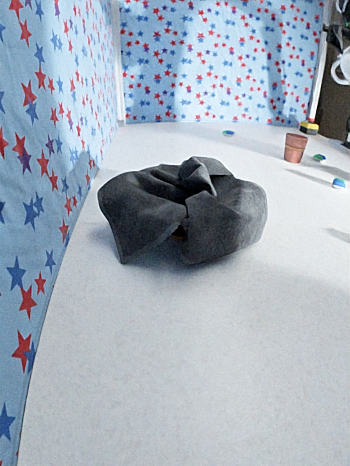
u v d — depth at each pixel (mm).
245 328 241
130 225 295
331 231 384
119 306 260
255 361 212
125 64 860
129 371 203
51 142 283
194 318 251
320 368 202
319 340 226
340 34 390
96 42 501
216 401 183
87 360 208
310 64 927
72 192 375
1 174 173
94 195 464
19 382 167
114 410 174
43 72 235
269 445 152
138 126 987
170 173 377
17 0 142
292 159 643
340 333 231
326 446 145
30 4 166
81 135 426
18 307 191
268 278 297
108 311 254
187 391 190
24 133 209
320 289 282
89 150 490
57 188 308
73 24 314
